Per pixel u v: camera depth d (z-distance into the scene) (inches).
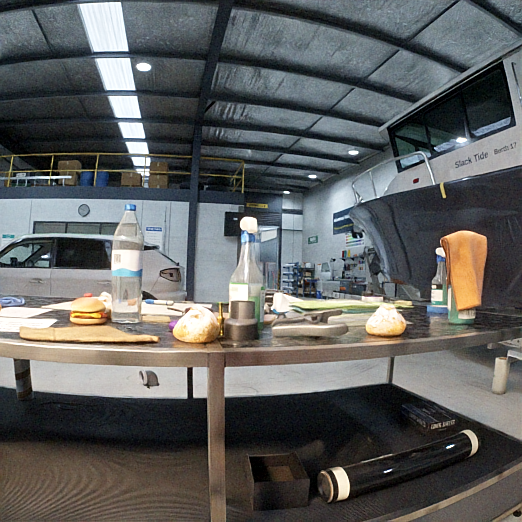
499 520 33.49
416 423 51.36
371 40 201.23
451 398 95.71
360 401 66.39
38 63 211.19
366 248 271.12
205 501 32.63
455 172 125.63
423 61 215.91
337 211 568.41
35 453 36.05
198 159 332.16
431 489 32.80
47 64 216.03
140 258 35.59
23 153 400.49
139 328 32.20
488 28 155.40
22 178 296.76
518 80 87.61
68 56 209.12
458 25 161.89
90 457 38.55
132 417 54.26
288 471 39.80
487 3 133.64
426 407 54.65
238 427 54.01
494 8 135.68
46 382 97.43
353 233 291.19
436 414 51.00
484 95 124.73
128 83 275.42
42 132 360.44
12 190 288.81
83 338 23.69
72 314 31.68
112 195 316.03
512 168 86.89
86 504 28.33
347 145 430.76
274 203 707.47
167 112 340.28
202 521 28.86
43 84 246.38
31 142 379.72
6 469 30.19
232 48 223.90
